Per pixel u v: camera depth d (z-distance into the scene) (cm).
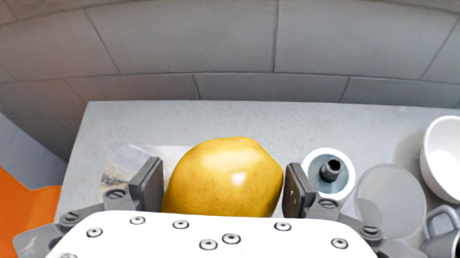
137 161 42.9
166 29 44.2
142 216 8.7
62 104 67.3
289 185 14.7
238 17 41.4
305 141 42.8
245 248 7.2
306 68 50.6
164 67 53.0
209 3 39.3
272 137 43.5
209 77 55.1
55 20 41.9
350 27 40.7
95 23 43.0
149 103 48.5
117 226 8.0
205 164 14.0
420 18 36.6
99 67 53.5
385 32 40.5
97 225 8.0
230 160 14.1
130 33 45.2
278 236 7.9
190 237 7.7
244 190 13.6
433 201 36.1
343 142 42.1
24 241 8.6
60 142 90.6
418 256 8.7
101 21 42.6
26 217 65.3
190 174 14.0
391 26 39.2
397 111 44.0
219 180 13.5
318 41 44.3
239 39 45.5
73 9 40.0
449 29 37.0
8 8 38.4
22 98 65.4
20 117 75.5
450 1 32.4
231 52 48.4
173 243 7.3
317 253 7.1
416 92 53.0
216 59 50.3
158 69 53.6
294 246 7.4
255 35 44.5
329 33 42.4
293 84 55.2
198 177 13.7
